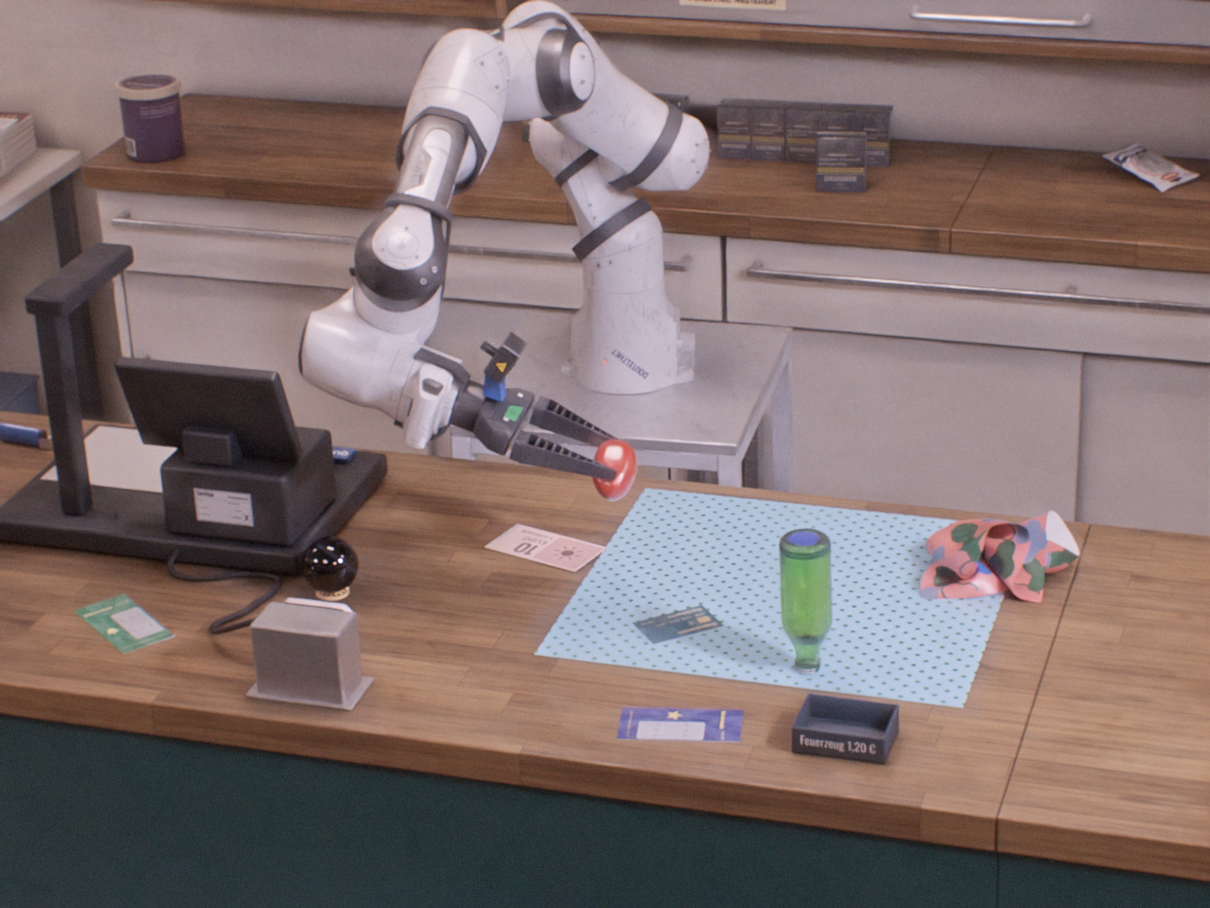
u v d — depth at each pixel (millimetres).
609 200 3495
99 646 2858
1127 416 4049
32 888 2939
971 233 3932
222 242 4341
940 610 2869
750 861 2635
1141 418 4044
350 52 4568
